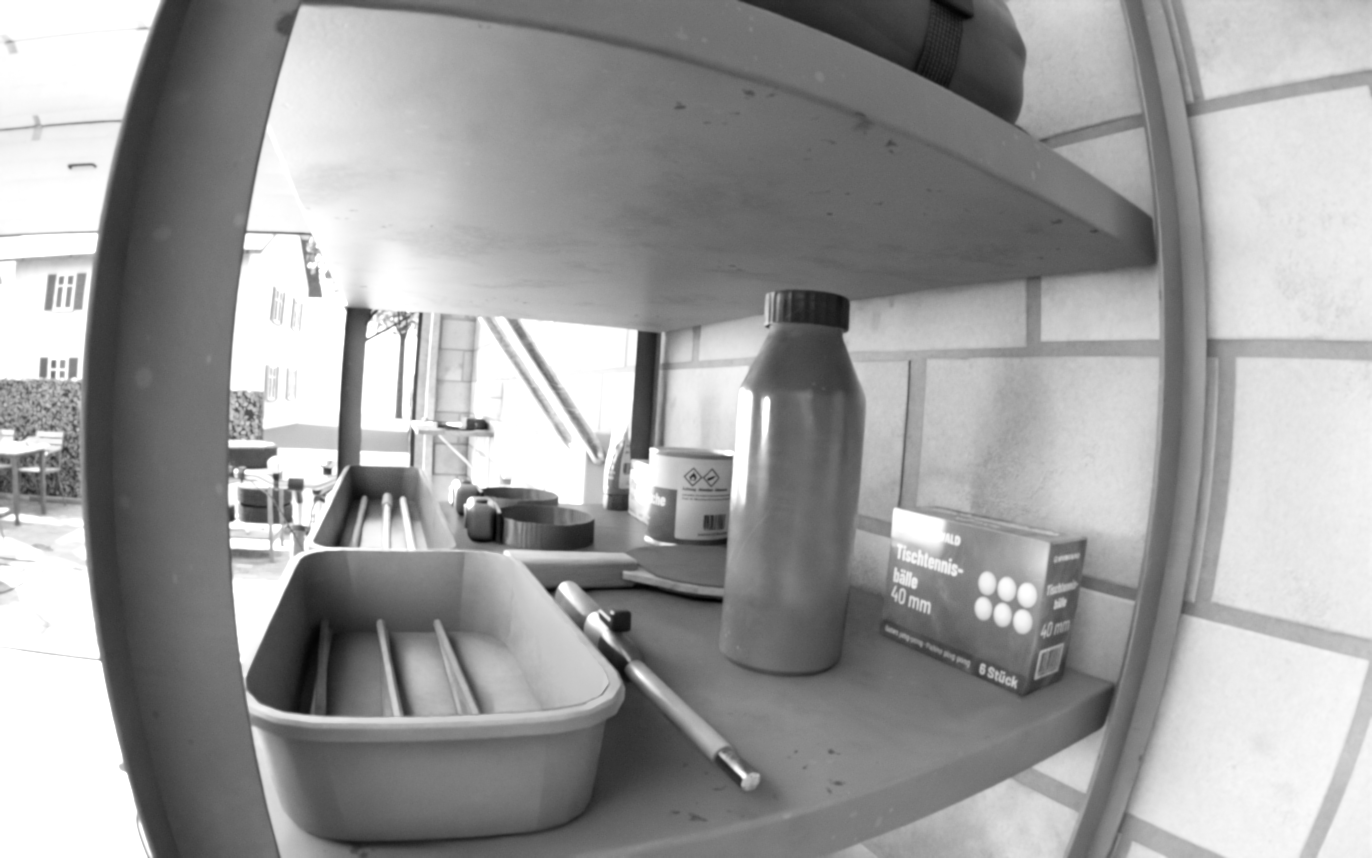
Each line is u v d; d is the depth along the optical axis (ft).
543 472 5.306
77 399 17.750
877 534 1.795
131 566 0.357
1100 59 1.064
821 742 0.876
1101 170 1.114
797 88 0.621
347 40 0.495
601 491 3.674
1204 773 0.834
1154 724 0.962
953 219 0.974
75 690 6.600
